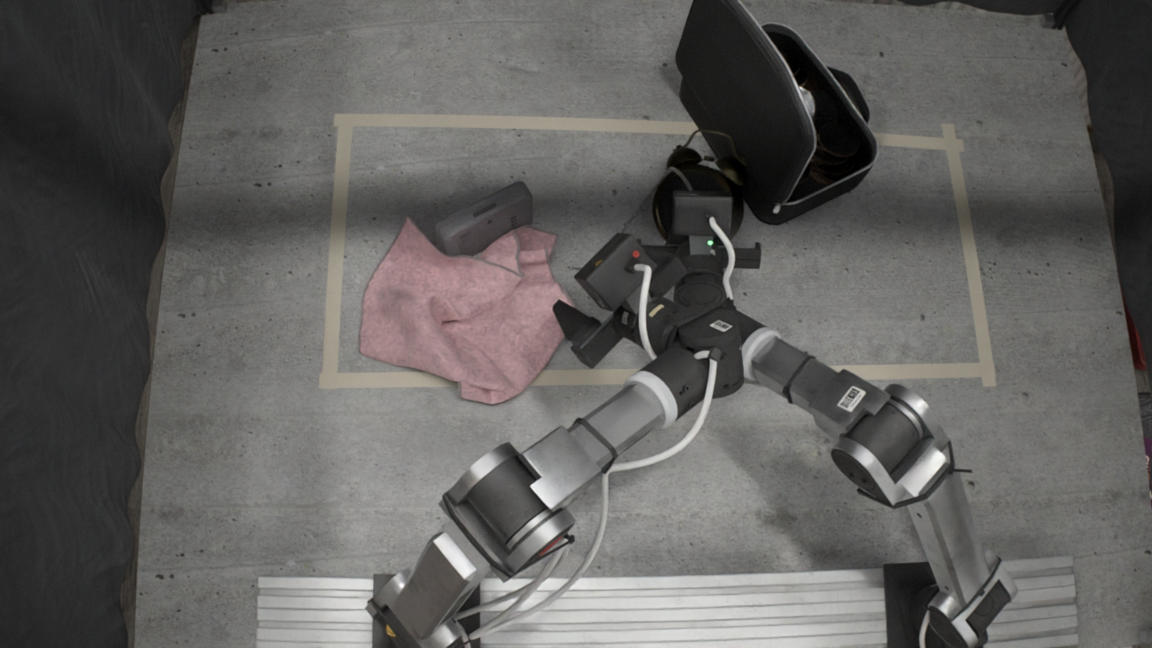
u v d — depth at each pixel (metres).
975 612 1.071
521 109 1.463
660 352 1.023
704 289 1.122
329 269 1.385
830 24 1.521
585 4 1.520
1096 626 1.259
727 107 1.311
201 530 1.277
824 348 1.367
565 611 1.220
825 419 0.985
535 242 1.400
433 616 0.972
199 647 1.233
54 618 1.032
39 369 1.037
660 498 1.303
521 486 0.863
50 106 1.018
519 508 0.856
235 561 1.267
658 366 0.945
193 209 1.408
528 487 0.866
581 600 1.224
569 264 1.394
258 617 1.208
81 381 1.142
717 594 1.230
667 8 1.521
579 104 1.467
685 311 1.005
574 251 1.400
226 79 1.471
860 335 1.373
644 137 1.454
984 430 1.337
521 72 1.481
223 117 1.452
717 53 1.272
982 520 1.301
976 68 1.508
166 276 1.378
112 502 1.232
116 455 1.218
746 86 1.246
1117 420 1.345
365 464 1.308
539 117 1.459
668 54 1.496
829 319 1.379
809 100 1.425
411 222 1.359
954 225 1.426
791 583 1.234
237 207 1.410
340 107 1.459
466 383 1.291
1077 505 1.308
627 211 1.419
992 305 1.391
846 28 1.520
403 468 1.308
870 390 0.974
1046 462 1.325
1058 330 1.382
